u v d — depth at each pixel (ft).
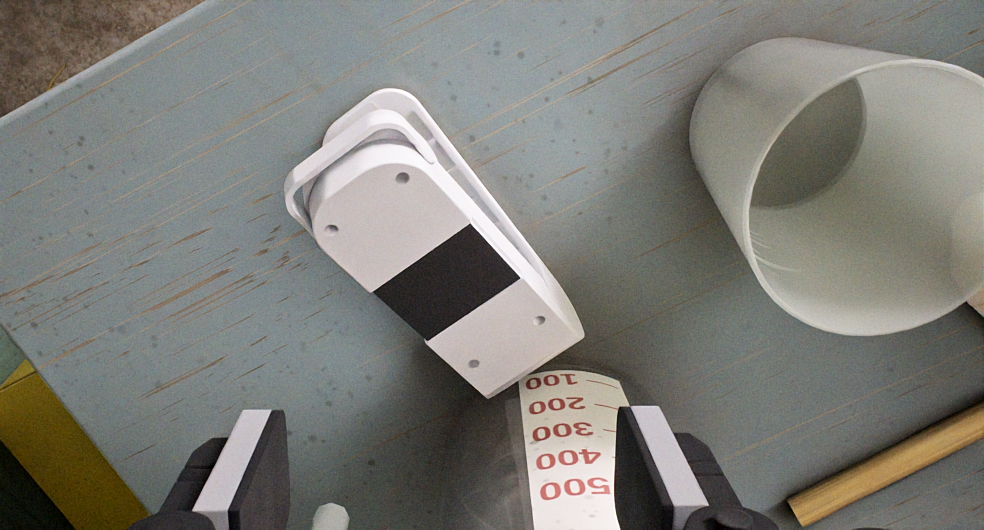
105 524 2.899
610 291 1.090
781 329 1.113
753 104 1.011
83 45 3.714
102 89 0.992
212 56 0.981
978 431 1.129
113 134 1.010
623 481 0.536
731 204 1.053
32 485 3.120
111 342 1.103
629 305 1.097
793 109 1.014
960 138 1.029
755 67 0.996
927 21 0.982
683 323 1.107
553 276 1.082
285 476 0.551
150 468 1.169
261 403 1.137
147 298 1.083
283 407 1.140
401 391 1.134
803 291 1.095
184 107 1.001
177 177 1.030
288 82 0.993
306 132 1.014
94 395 1.129
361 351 1.113
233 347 1.108
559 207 1.051
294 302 1.088
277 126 1.010
